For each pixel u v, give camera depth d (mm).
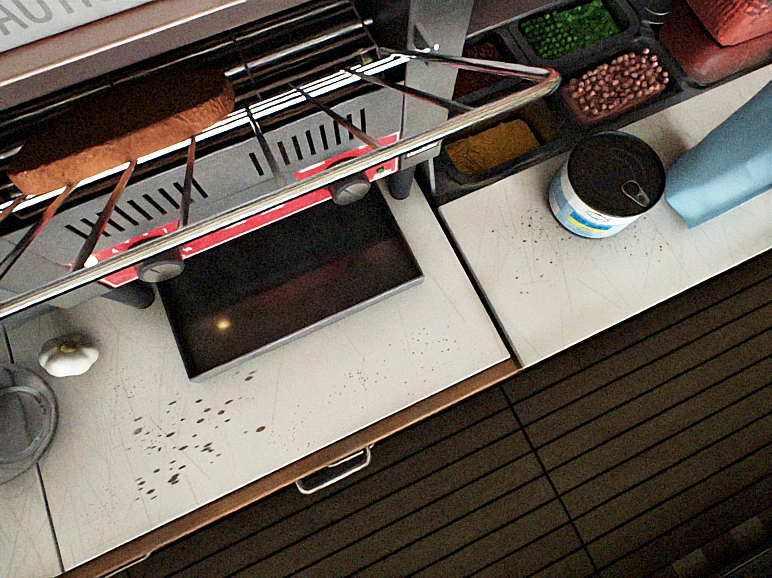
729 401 1336
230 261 489
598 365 1363
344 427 450
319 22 320
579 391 1342
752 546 1232
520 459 1290
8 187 266
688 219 505
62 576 415
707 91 560
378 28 306
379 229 501
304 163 333
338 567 1214
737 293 1432
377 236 499
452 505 1256
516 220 512
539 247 503
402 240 485
